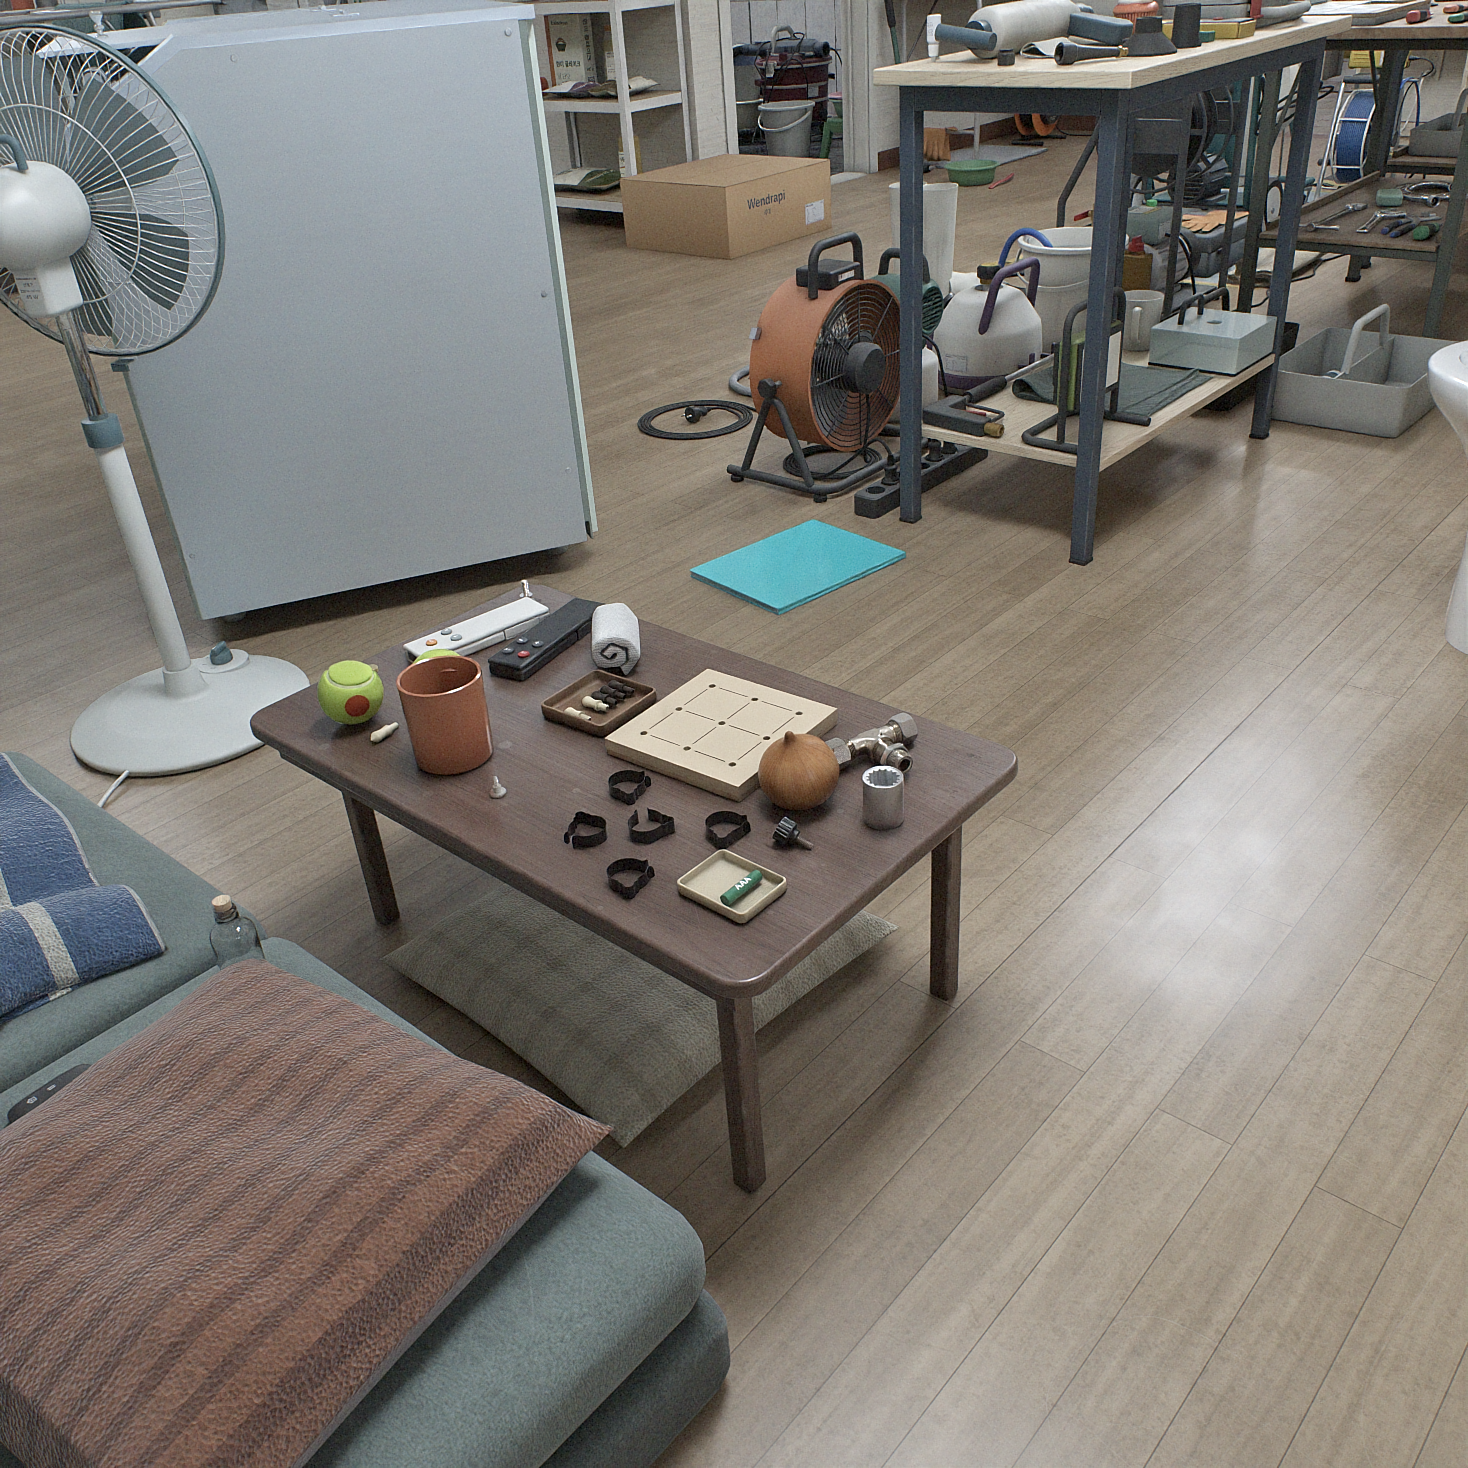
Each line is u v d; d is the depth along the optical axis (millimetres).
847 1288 1127
